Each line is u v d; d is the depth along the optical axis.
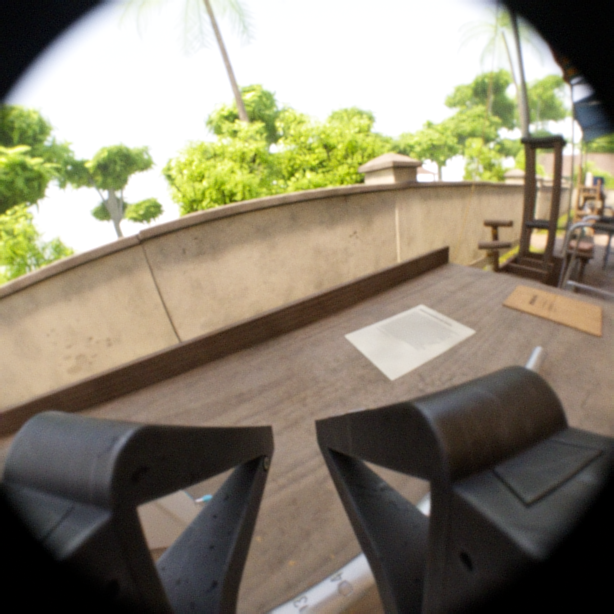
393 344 0.336
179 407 0.283
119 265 0.881
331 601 0.073
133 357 1.015
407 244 1.671
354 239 1.436
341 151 3.309
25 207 6.343
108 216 12.410
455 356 0.281
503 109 13.305
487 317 0.341
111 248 0.833
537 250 2.768
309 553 0.120
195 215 0.968
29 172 5.316
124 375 0.309
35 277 0.688
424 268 0.568
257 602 0.091
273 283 1.272
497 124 12.704
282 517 0.149
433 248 1.852
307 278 1.362
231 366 0.357
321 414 0.247
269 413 0.259
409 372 0.277
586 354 0.201
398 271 0.521
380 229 1.513
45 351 0.782
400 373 0.279
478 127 12.441
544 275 0.658
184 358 0.350
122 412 0.278
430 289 0.481
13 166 4.754
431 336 0.333
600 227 0.651
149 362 0.324
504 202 2.433
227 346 0.380
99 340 0.912
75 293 0.809
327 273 1.416
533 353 0.211
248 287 1.213
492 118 12.468
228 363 0.365
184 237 0.993
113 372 0.299
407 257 1.711
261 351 0.383
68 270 0.771
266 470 0.066
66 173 9.706
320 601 0.074
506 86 10.610
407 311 0.415
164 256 0.974
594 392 0.154
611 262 1.879
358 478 0.052
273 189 3.557
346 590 0.078
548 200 3.620
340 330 0.401
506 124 13.953
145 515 0.103
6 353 0.676
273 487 0.175
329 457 0.065
